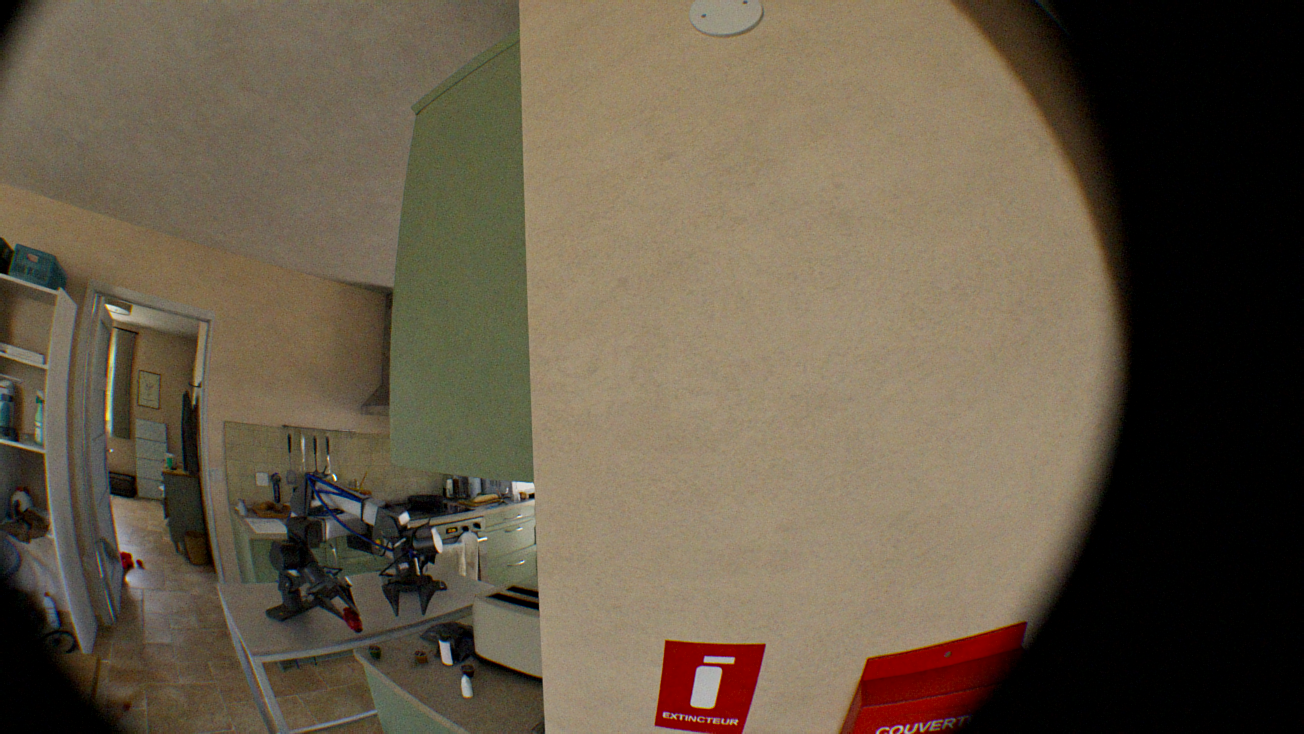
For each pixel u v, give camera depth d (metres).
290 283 2.411
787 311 0.284
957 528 0.133
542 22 0.564
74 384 1.000
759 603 0.230
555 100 0.499
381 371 2.876
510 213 0.550
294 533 0.706
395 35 0.894
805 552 0.223
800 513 0.237
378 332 2.928
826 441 0.240
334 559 1.638
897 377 0.210
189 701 0.520
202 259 1.889
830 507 0.222
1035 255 0.117
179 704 0.465
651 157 0.392
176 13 0.525
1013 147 0.127
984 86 0.141
